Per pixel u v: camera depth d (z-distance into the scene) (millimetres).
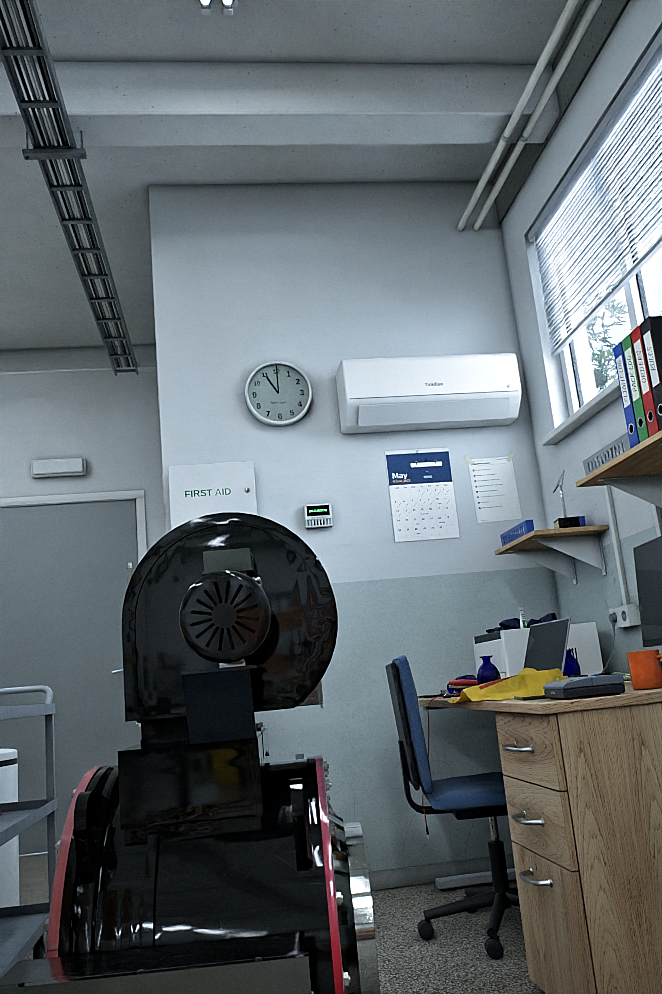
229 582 1533
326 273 3932
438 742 3502
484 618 3646
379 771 3447
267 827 1481
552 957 1988
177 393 3712
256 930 1364
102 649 5207
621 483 2651
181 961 1184
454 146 3855
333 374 3821
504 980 2247
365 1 2978
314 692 1851
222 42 3104
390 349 3883
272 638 1686
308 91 3216
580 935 1815
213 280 3856
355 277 3945
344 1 2969
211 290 3843
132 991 1093
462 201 4108
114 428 5533
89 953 1324
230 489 3489
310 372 3810
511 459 3829
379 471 3742
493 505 3768
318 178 4002
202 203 3938
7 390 5506
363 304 3918
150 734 1653
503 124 3368
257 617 1493
